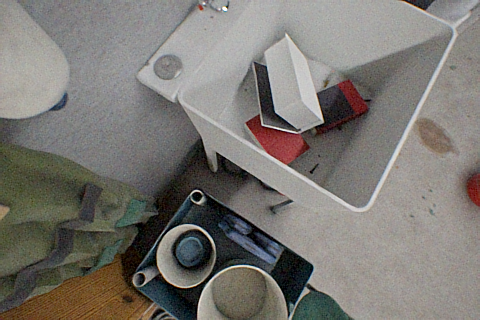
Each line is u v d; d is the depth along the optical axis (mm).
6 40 209
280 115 730
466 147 1435
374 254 1280
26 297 431
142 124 724
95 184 470
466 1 1396
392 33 702
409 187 1372
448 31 617
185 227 914
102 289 750
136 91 613
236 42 672
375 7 671
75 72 432
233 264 846
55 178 406
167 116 836
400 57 745
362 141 733
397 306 1219
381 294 1232
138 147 781
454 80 1549
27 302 533
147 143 819
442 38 634
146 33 530
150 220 1314
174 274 902
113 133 626
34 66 241
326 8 750
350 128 870
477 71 1567
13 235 351
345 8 718
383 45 744
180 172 1346
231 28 604
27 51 230
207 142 807
